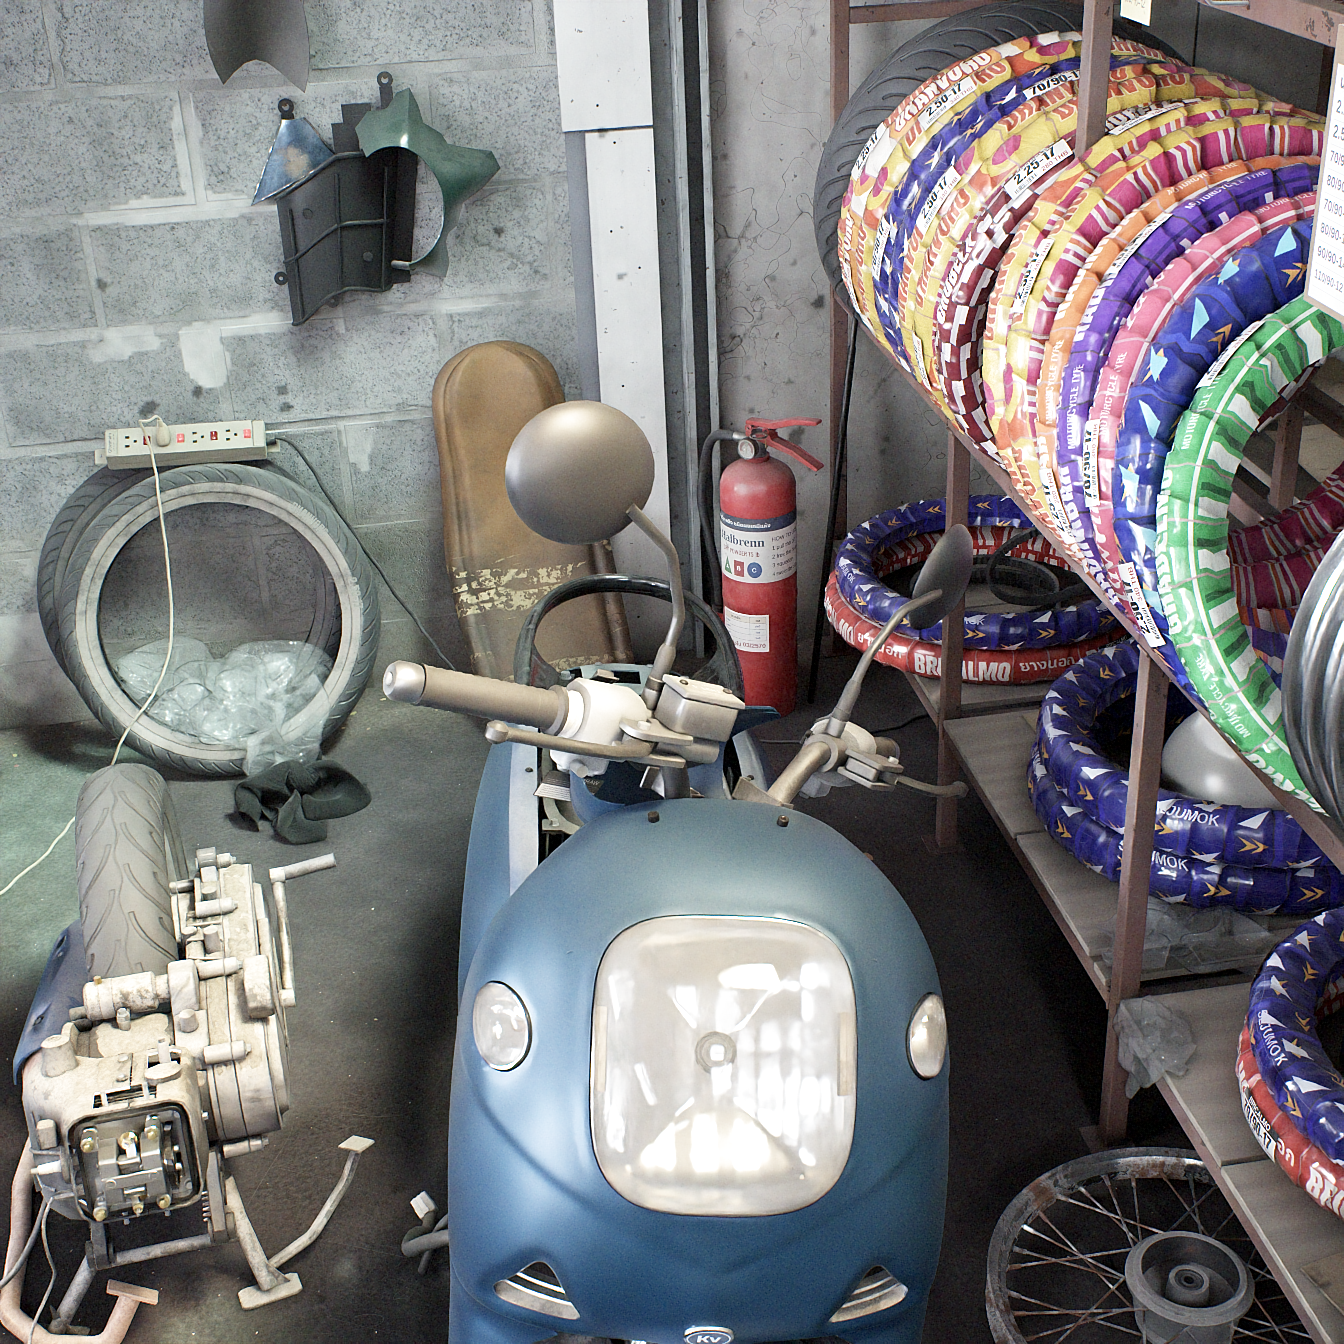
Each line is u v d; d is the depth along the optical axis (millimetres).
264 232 3248
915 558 3458
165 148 3156
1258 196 1913
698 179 3346
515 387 3390
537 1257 1421
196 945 2302
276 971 2326
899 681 3623
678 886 1436
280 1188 2453
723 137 3308
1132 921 2285
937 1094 1468
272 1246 2361
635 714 1480
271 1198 2437
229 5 3015
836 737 1724
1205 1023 2283
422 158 3130
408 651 3661
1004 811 2726
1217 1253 2179
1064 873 2580
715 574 3482
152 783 2443
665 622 3711
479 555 3475
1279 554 2204
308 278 3247
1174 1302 2146
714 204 3360
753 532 3319
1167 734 2904
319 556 3437
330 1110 2584
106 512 3294
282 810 3224
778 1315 1428
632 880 1442
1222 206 1909
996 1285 2169
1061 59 2461
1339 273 1567
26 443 3347
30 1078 2085
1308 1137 1977
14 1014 2805
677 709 1471
